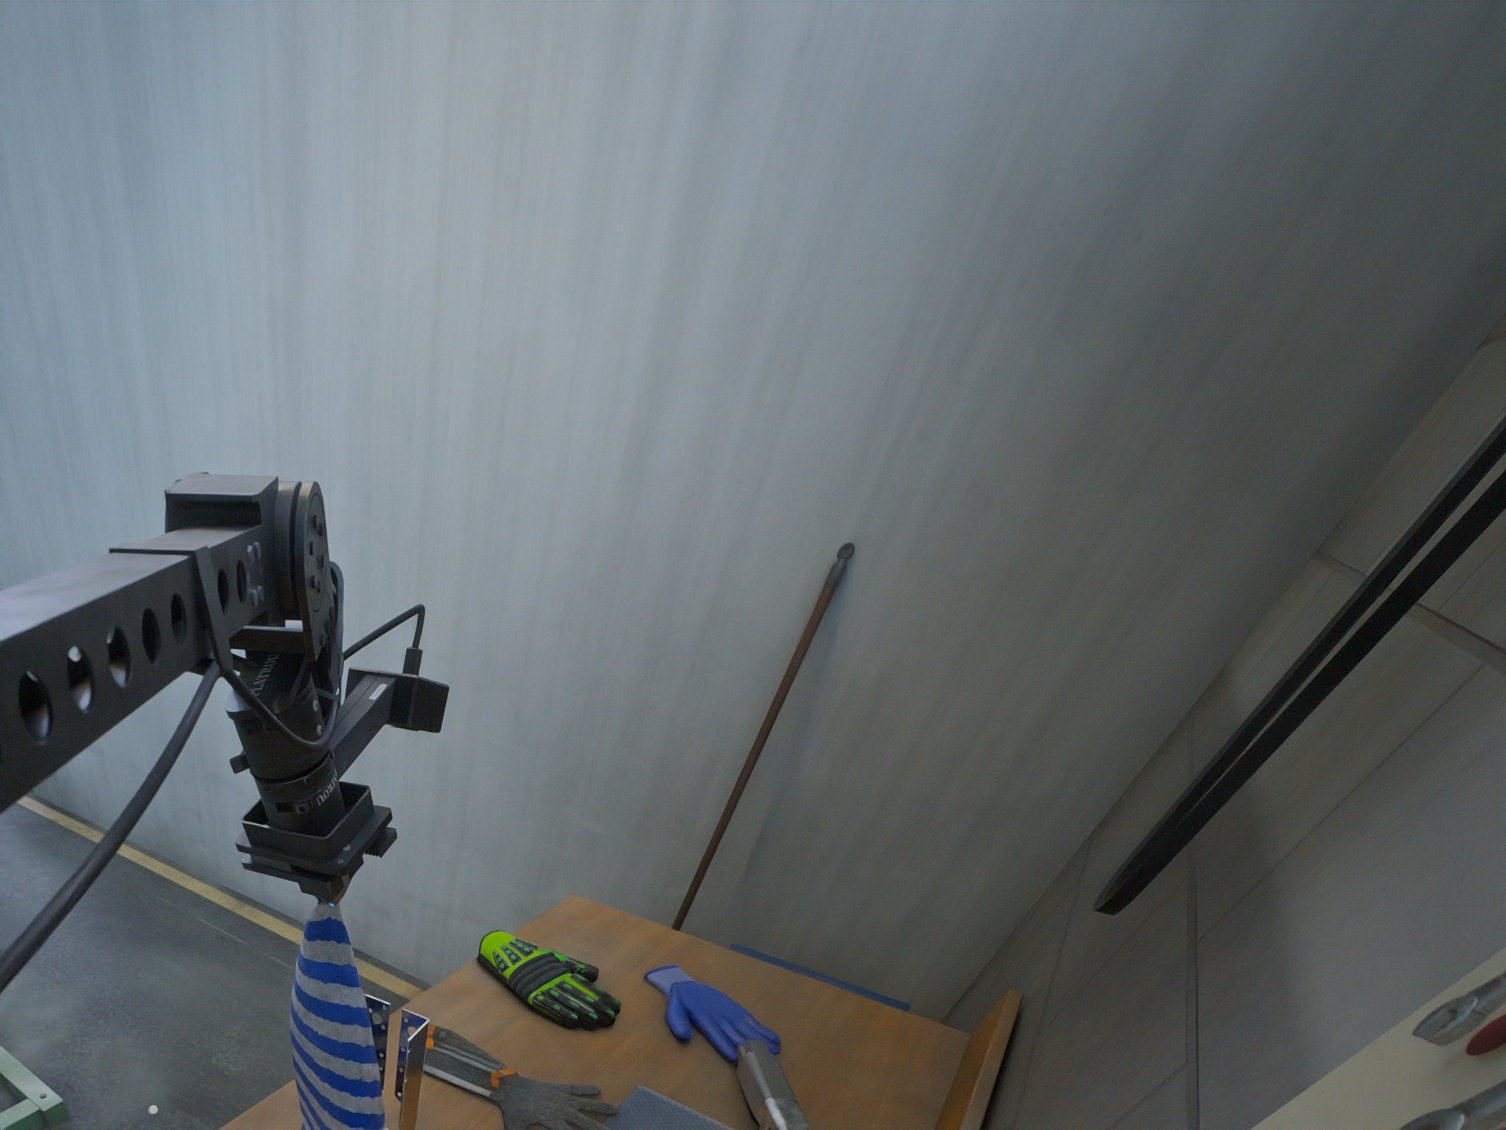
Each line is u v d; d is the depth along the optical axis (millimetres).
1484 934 286
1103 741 1209
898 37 996
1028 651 1213
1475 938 289
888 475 1217
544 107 1267
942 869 1447
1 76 1937
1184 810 561
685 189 1204
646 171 1224
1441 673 448
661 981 1065
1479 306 833
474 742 2016
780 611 1408
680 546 1463
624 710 1701
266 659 430
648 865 1859
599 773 1820
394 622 479
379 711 485
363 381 1714
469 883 2291
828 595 1328
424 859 2367
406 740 2169
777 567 1377
